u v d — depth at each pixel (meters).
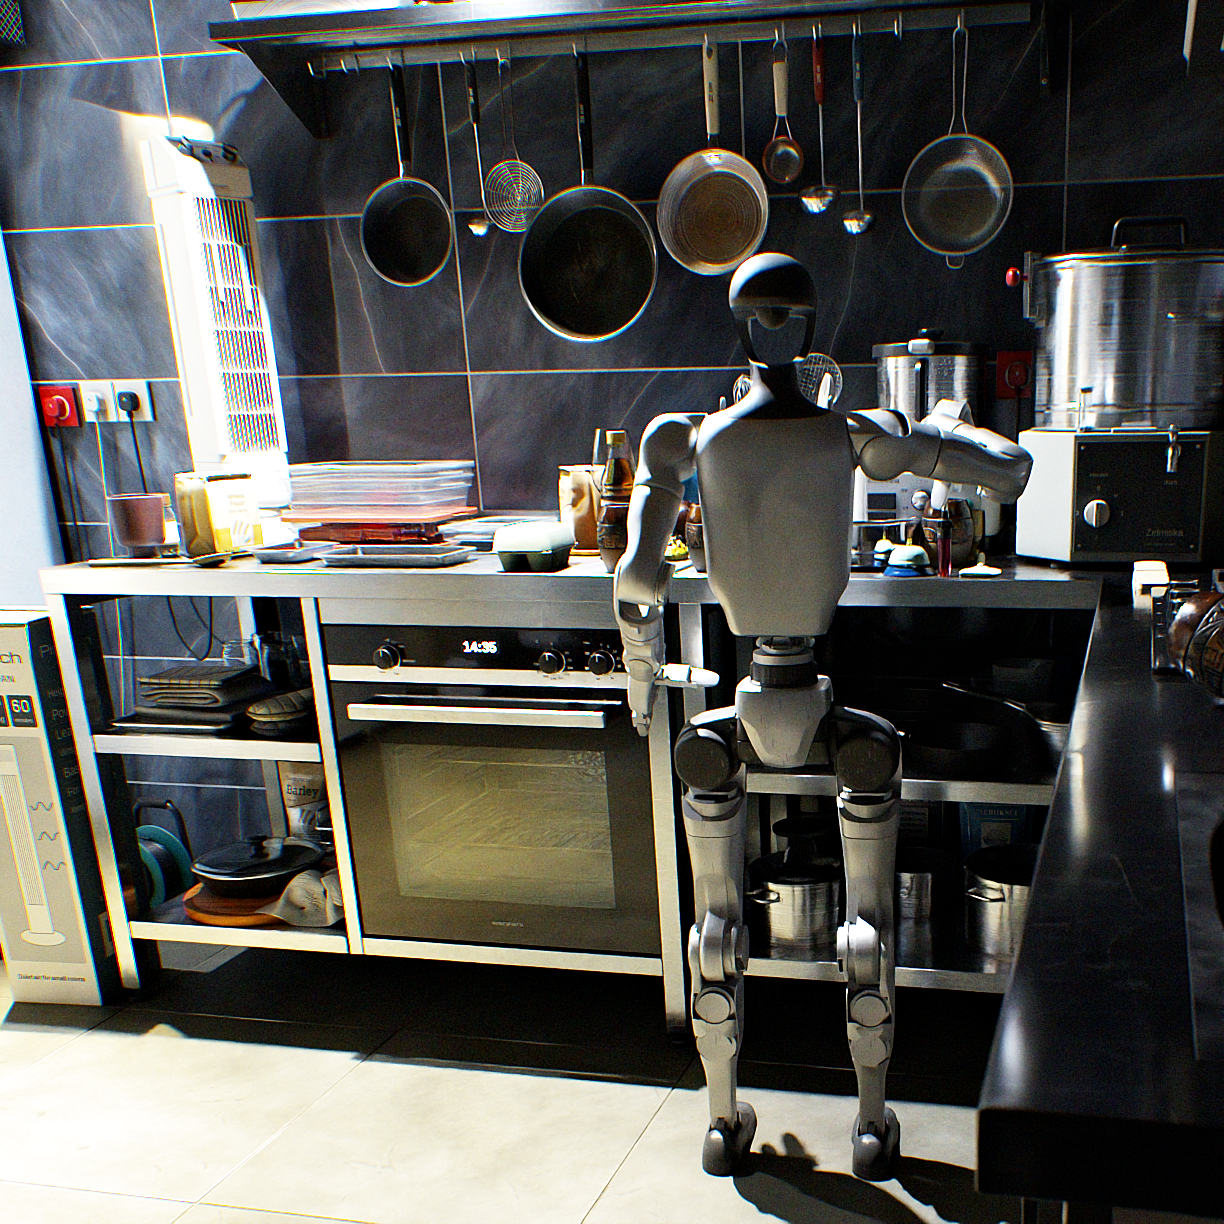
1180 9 2.355
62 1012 2.724
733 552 1.812
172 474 3.021
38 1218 2.031
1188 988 0.638
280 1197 2.075
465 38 2.564
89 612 2.678
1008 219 2.514
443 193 2.709
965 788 2.271
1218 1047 0.581
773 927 2.481
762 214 2.528
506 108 2.634
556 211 2.598
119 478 3.051
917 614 2.777
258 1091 2.398
